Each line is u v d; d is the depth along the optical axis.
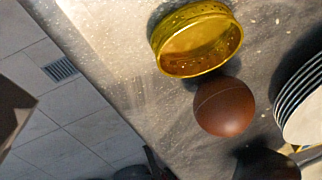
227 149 0.657
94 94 2.091
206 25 0.383
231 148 0.659
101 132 2.425
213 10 0.352
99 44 0.359
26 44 1.651
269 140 0.687
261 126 0.626
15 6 1.473
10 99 0.051
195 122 0.543
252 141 0.665
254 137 0.653
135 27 0.358
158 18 0.358
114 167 2.878
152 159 2.684
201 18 0.343
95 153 2.619
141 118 0.485
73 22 0.326
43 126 2.179
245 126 0.441
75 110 2.153
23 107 0.052
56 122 2.188
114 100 0.438
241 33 0.373
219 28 0.393
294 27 0.435
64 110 2.121
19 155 2.345
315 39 0.469
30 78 1.830
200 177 0.721
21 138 2.205
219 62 0.405
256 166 0.649
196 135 0.576
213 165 0.696
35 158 2.431
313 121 0.572
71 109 2.134
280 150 0.747
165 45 0.353
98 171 2.852
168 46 0.391
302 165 0.876
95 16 0.332
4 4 1.447
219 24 0.388
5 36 1.575
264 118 0.605
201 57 0.415
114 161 2.800
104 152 2.645
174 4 0.350
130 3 0.333
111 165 2.837
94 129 2.372
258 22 0.408
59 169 2.645
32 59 1.735
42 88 1.917
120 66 0.395
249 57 0.456
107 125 2.381
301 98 0.472
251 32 0.418
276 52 0.465
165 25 0.356
